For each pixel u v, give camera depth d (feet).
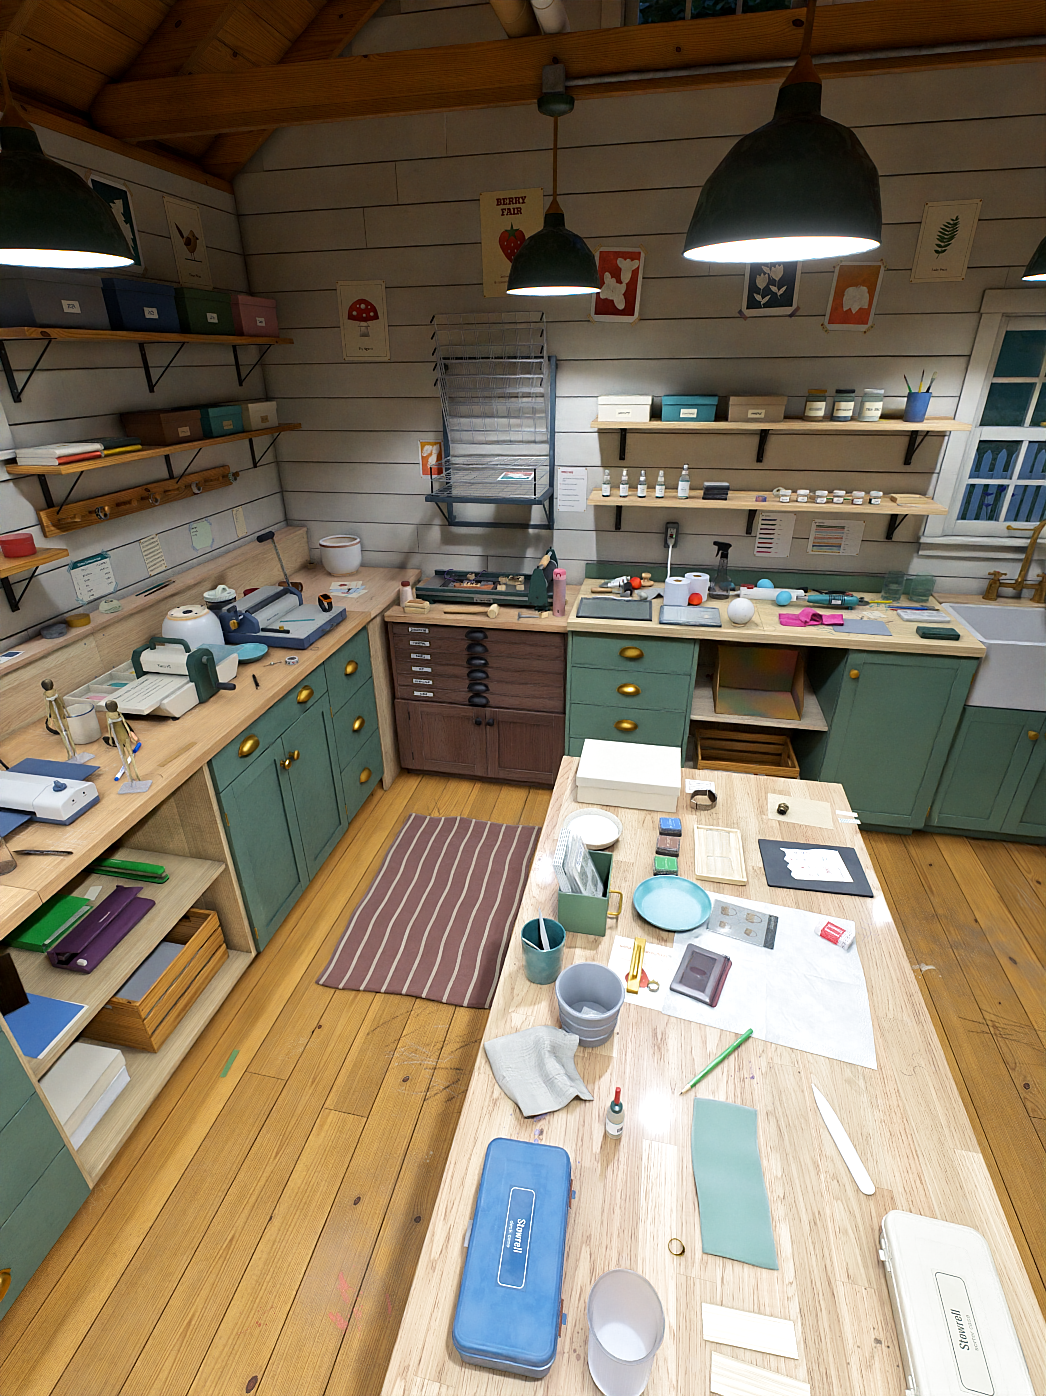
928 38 5.601
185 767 5.756
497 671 9.677
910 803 9.022
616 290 8.721
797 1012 3.596
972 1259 2.453
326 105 6.704
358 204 8.900
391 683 10.398
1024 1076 6.283
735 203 3.221
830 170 3.070
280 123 6.860
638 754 5.485
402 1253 5.105
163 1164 5.694
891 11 5.576
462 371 9.568
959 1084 6.225
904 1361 2.306
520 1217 2.599
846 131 3.141
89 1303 4.847
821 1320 2.443
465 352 9.446
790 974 3.814
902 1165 2.910
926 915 8.109
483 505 10.376
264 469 10.438
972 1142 2.989
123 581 7.874
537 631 9.297
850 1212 2.752
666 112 7.815
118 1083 5.900
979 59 5.593
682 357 8.912
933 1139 3.004
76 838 4.897
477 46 6.249
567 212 8.457
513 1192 2.678
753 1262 2.595
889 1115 3.103
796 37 5.769
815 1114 3.113
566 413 9.528
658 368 9.030
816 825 5.025
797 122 3.135
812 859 4.657
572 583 10.639
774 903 4.318
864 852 4.747
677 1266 2.597
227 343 8.707
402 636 9.756
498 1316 2.329
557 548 10.437
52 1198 4.852
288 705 7.488
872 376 8.558
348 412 10.170
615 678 9.155
